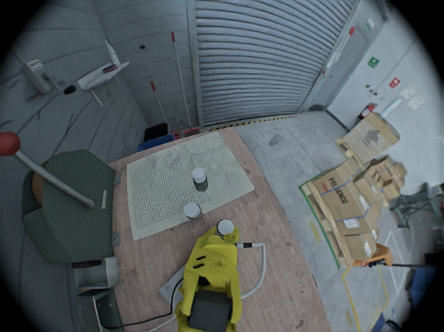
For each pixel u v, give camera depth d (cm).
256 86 139.8
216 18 60.6
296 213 112.0
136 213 29.0
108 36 44.5
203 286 9.4
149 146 91.2
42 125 15.8
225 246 13.2
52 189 11.7
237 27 70.2
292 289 19.5
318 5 44.2
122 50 59.3
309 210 113.1
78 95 30.7
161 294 19.0
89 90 37.2
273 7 53.9
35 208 10.3
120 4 29.7
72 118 28.5
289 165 145.1
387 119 108.8
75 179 18.0
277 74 128.0
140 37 57.4
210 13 55.4
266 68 117.4
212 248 13.3
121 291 17.6
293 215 111.0
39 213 8.7
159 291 18.3
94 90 41.6
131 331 12.2
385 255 43.0
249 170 37.6
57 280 10.4
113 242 23.7
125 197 31.3
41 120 15.2
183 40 73.0
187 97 130.0
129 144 80.1
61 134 23.4
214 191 33.5
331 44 86.5
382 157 138.3
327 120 226.7
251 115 188.5
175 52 78.0
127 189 32.6
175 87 112.9
